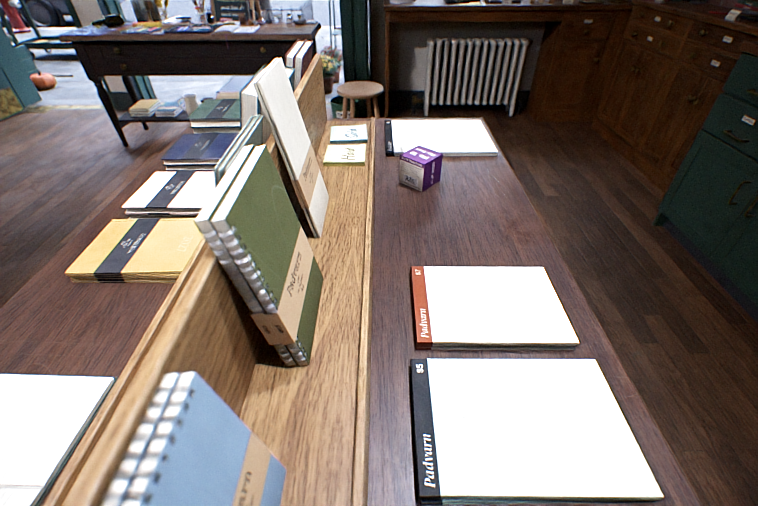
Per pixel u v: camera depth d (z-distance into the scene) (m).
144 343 0.383
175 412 0.196
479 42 2.998
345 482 0.293
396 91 3.427
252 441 0.258
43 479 0.381
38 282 0.609
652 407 1.284
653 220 2.129
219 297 0.290
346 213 0.580
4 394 0.452
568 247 1.947
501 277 0.590
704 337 1.507
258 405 0.342
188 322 0.243
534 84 3.311
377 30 3.128
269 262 0.321
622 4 2.727
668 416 1.259
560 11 2.758
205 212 0.271
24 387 0.459
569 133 3.076
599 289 1.714
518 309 0.539
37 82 3.928
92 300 0.579
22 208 2.247
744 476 1.119
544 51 3.106
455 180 0.861
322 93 0.802
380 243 0.684
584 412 0.422
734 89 1.582
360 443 0.306
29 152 2.836
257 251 0.303
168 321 0.237
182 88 4.039
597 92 3.117
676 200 1.904
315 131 0.715
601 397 0.436
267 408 0.340
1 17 4.692
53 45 4.889
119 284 0.605
